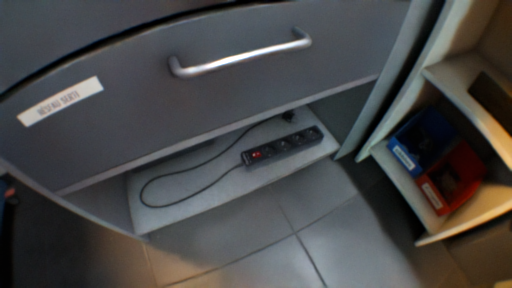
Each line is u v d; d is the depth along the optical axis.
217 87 0.258
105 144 0.239
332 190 0.670
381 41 0.325
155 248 0.561
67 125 0.191
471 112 0.297
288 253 0.556
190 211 0.541
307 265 0.531
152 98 0.226
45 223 0.569
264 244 0.574
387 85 0.474
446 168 0.561
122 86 0.196
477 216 0.310
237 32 0.211
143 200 0.556
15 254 0.466
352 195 0.655
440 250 0.498
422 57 0.363
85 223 0.590
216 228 0.605
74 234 0.561
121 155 0.267
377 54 0.351
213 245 0.573
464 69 0.394
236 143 0.673
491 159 0.521
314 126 0.659
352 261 0.526
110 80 0.184
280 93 0.320
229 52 0.226
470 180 0.507
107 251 0.541
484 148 0.568
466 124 0.634
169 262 0.538
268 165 0.623
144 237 0.548
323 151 0.648
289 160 0.632
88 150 0.231
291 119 0.695
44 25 0.112
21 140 0.165
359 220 0.601
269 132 0.697
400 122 0.627
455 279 0.423
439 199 0.472
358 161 0.727
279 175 0.603
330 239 0.573
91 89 0.179
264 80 0.284
